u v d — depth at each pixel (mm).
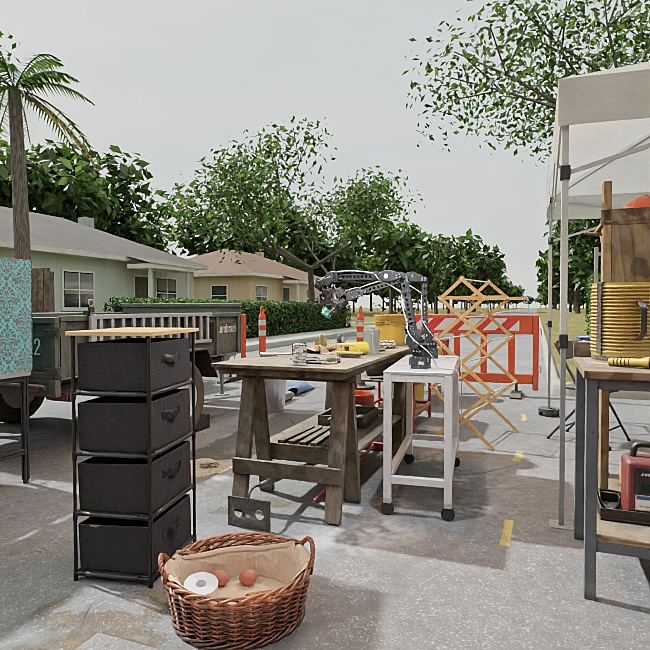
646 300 2243
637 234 2688
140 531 2170
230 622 1772
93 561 2214
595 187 5277
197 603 1739
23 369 3379
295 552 2087
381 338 4191
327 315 3505
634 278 2697
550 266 5503
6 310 3260
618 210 2715
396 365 3152
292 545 2120
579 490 2582
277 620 1799
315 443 3154
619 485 2921
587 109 2632
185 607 1776
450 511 2810
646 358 2075
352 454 3011
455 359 3510
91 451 2191
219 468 3738
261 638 1778
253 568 2188
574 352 2604
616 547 2027
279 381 5690
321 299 3436
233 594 2050
